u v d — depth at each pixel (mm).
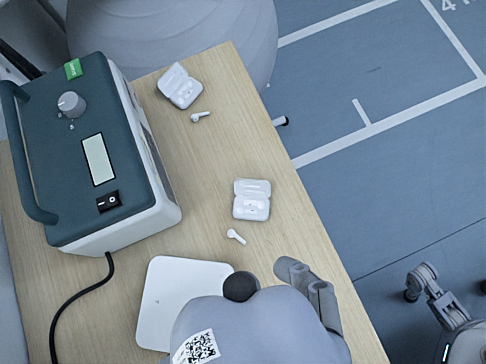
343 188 1219
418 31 1371
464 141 1230
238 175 485
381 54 1354
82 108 383
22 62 403
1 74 589
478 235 1137
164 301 426
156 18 736
